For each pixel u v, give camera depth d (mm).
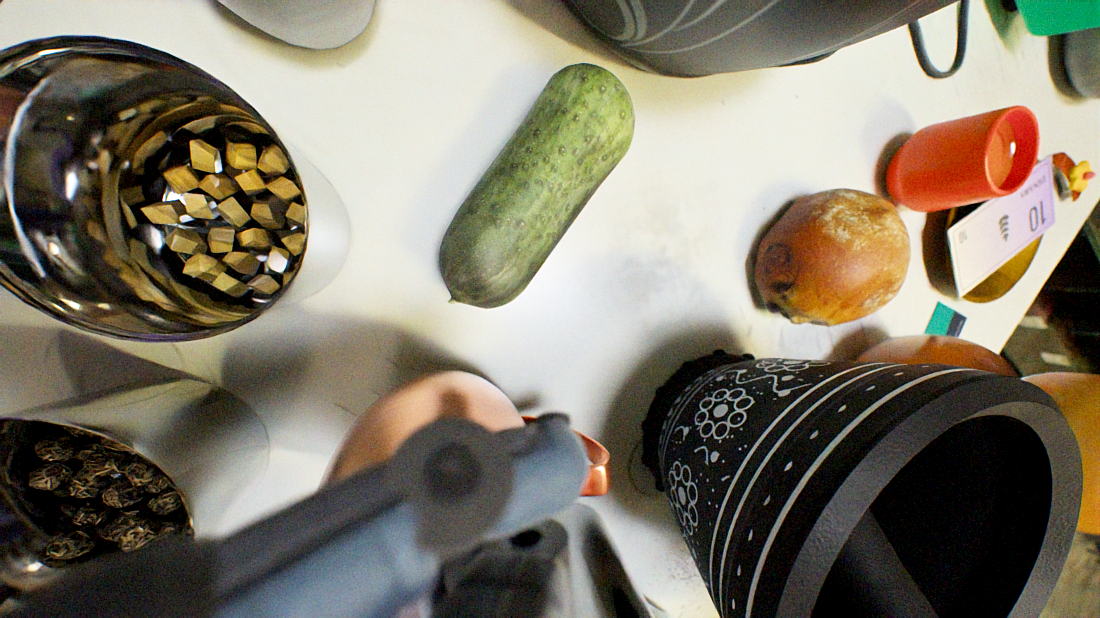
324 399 192
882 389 124
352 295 187
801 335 279
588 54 198
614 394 242
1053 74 307
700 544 157
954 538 178
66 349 158
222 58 156
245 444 166
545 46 191
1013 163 236
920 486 191
